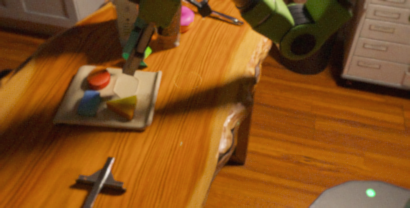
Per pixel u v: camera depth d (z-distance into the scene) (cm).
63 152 69.2
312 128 184.5
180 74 87.0
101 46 94.5
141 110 76.6
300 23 76.4
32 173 65.6
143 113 75.9
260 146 175.1
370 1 173.7
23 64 88.7
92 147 70.3
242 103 81.0
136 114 75.6
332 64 223.9
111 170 66.5
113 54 92.1
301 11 78.7
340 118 190.2
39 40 234.0
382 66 192.5
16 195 62.3
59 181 64.5
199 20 105.1
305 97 201.3
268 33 76.7
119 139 71.9
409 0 168.7
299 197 155.2
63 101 76.9
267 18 74.4
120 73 84.5
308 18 77.3
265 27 75.4
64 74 85.9
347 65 197.3
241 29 102.2
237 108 79.7
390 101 200.8
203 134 73.4
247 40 98.3
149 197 62.7
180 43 96.4
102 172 64.0
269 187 158.4
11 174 65.3
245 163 167.5
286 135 180.6
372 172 165.7
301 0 188.0
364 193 126.0
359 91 206.2
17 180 64.4
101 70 82.1
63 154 68.9
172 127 74.6
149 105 77.1
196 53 93.4
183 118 76.5
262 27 75.3
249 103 82.1
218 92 82.7
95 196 60.8
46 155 68.6
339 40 243.3
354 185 128.3
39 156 68.4
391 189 127.5
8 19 239.0
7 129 73.0
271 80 211.2
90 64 88.9
